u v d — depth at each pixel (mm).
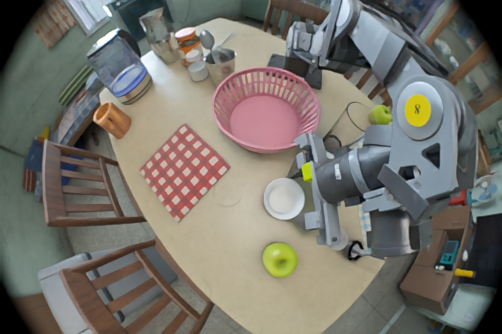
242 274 271
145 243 500
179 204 298
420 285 564
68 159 336
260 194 312
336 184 155
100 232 959
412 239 73
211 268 273
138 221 554
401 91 62
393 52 58
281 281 266
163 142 344
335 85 395
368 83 1396
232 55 314
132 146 344
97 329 112
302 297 254
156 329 748
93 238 938
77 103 819
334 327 765
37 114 535
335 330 754
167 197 300
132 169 327
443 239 624
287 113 357
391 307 750
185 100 377
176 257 277
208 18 1477
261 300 255
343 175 147
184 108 369
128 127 356
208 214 302
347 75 577
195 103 373
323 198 177
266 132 343
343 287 255
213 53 303
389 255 84
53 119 790
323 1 1002
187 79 400
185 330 772
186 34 295
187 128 342
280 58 411
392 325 673
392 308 745
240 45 447
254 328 234
